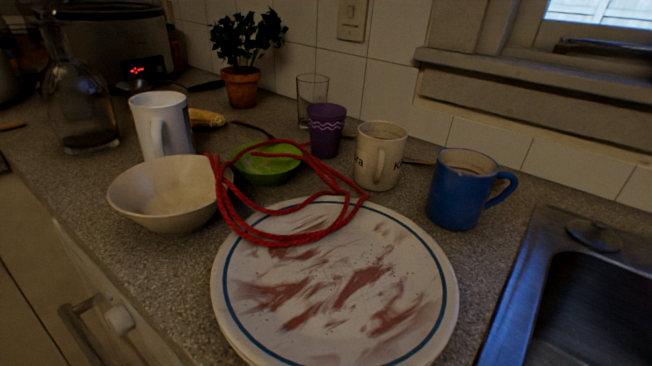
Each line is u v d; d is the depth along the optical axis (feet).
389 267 1.250
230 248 1.235
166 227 1.288
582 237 1.512
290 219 1.435
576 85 1.666
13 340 2.440
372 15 2.291
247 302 1.061
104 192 1.655
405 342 0.966
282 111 2.778
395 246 1.342
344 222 1.419
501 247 1.467
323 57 2.684
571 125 1.808
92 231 1.409
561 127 1.840
